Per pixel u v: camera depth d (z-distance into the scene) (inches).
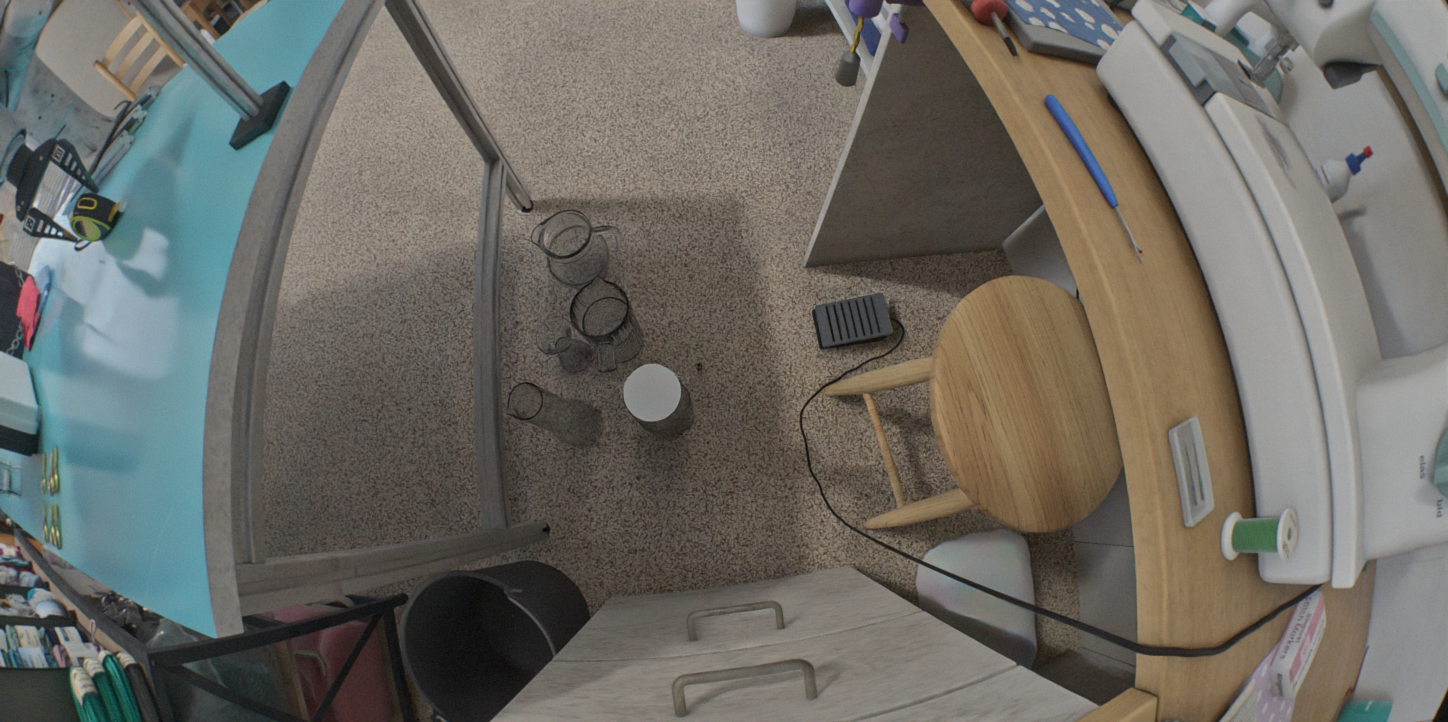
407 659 21.49
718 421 36.04
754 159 43.19
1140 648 5.55
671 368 37.45
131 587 5.84
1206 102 5.70
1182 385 6.75
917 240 36.38
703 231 40.94
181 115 12.44
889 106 20.84
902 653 13.59
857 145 23.93
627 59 48.49
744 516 33.91
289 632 18.09
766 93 46.17
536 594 25.27
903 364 24.72
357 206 44.26
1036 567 31.16
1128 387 7.09
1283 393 4.79
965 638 13.19
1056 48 9.35
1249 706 3.56
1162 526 5.96
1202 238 6.91
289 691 16.93
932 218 32.83
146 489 6.88
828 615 19.84
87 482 6.77
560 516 34.03
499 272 32.32
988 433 17.74
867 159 25.26
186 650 10.19
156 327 8.47
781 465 34.91
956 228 34.72
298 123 11.55
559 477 35.10
